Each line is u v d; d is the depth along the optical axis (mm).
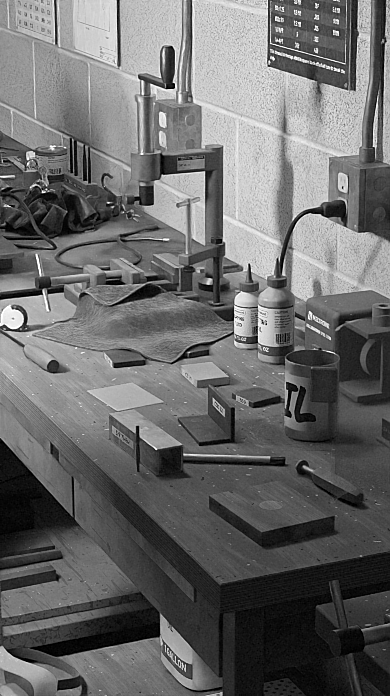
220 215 2893
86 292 2813
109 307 2782
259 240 3117
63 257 3244
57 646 3636
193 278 3000
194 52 3294
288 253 3010
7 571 3485
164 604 2146
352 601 1536
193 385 2517
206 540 1982
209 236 2902
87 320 2806
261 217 3096
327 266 2882
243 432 2326
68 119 4033
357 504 2080
